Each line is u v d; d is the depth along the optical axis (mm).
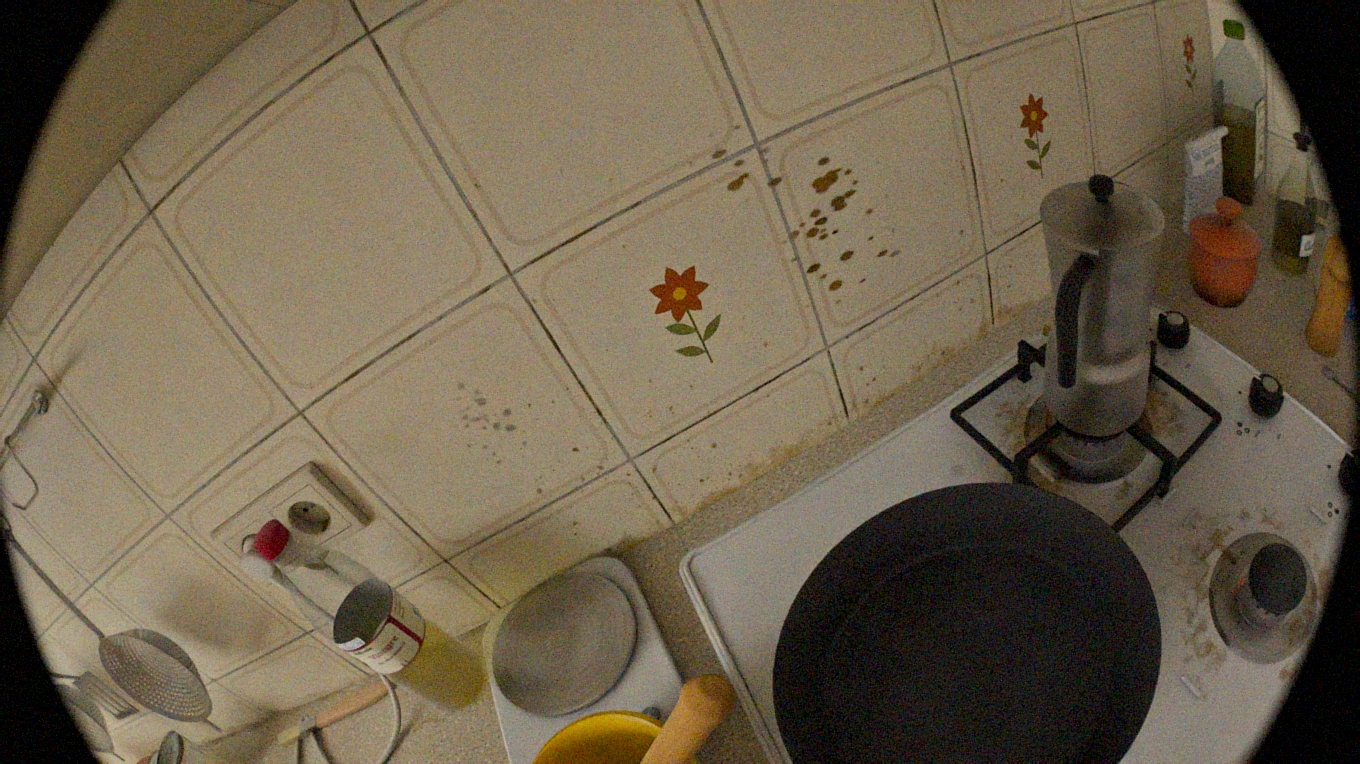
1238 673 243
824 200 461
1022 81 453
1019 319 599
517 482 508
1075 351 324
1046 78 458
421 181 360
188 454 386
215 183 303
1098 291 324
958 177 488
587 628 503
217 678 515
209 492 409
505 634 529
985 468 480
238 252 333
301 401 405
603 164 395
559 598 540
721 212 441
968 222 518
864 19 387
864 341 550
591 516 553
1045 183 524
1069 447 443
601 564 563
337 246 360
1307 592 238
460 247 392
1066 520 332
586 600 527
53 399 307
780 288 491
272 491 426
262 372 382
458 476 485
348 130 324
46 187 171
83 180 221
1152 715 266
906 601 376
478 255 399
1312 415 319
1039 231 555
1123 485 401
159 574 425
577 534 560
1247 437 356
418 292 398
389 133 335
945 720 303
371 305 390
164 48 171
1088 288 329
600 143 386
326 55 292
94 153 204
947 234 517
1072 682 280
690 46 367
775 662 340
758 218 452
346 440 434
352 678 576
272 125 301
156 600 437
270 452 415
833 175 451
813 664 359
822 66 400
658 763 304
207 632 478
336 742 519
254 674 529
